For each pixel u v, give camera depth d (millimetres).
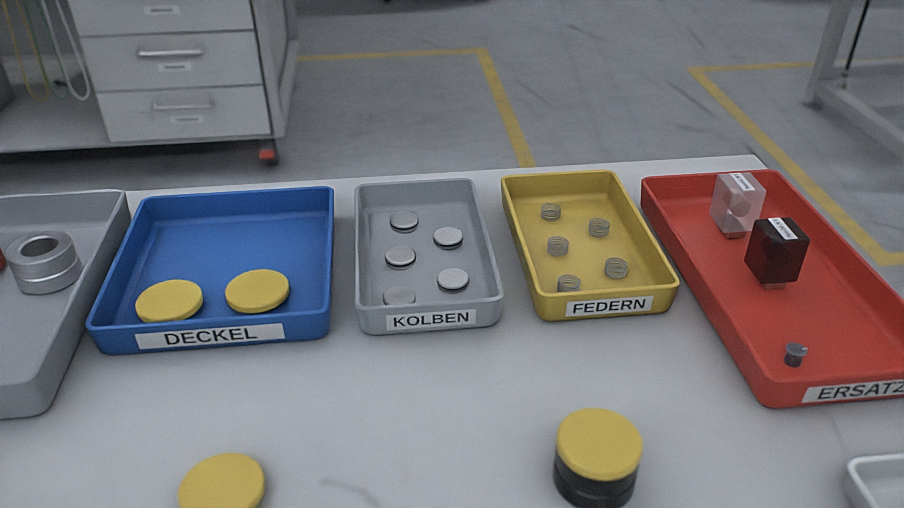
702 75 2888
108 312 455
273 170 2283
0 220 544
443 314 446
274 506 355
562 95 2739
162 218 552
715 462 374
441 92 2768
